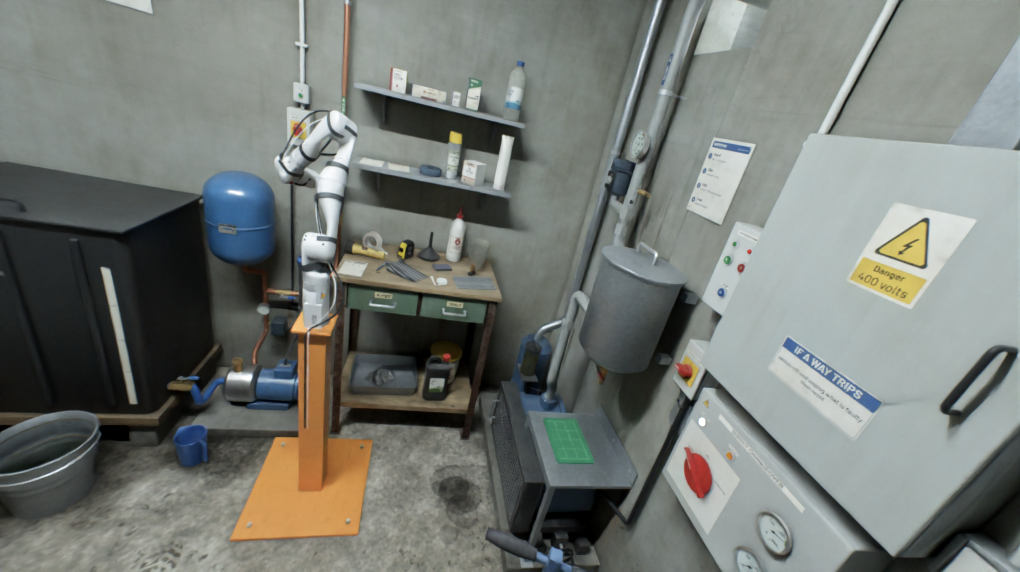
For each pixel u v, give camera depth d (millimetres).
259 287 2115
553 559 886
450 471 1995
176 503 1584
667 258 1482
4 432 1451
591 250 2126
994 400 567
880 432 682
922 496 627
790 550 813
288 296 2032
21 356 1510
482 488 1950
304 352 1384
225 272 2052
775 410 864
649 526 1408
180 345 1819
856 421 716
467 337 2450
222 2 1605
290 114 1738
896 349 673
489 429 2231
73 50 1600
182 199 1733
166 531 1495
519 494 1578
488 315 1902
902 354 665
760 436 944
